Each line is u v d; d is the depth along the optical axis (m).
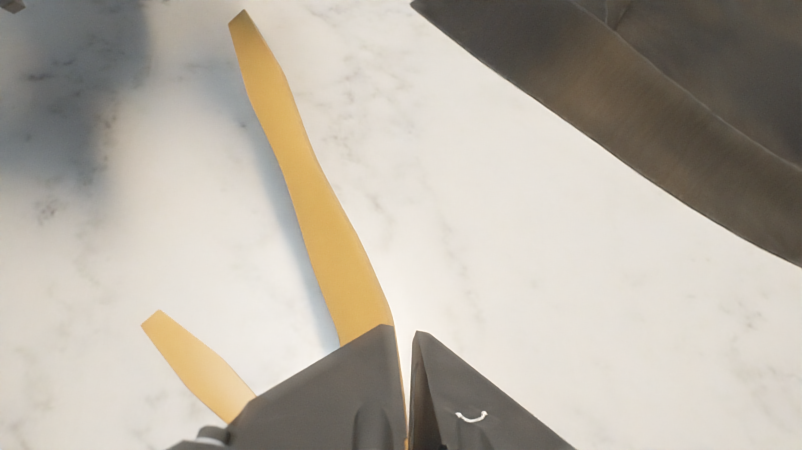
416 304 0.223
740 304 0.239
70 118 0.251
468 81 0.290
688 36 0.326
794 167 0.264
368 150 0.260
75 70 0.265
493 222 0.247
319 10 0.305
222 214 0.234
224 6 0.299
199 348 0.201
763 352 0.228
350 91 0.277
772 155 0.262
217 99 0.266
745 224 0.260
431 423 0.103
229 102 0.265
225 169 0.246
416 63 0.292
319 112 0.268
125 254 0.221
